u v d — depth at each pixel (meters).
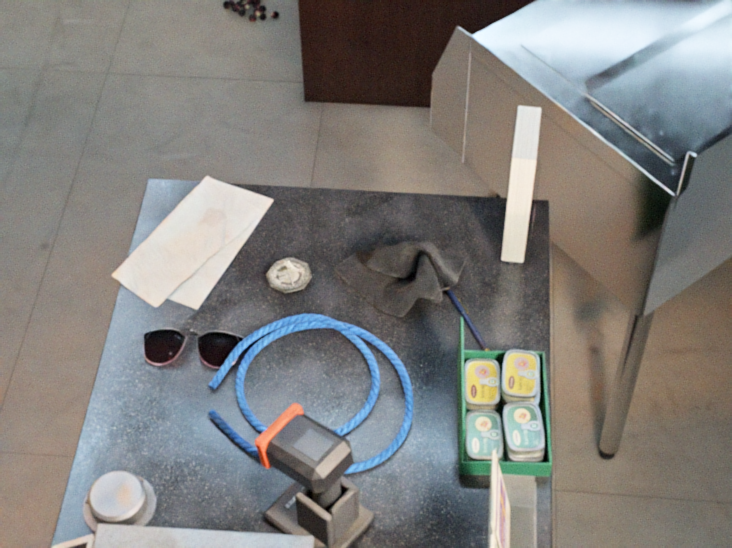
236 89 3.457
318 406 1.722
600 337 2.904
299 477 1.474
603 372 2.843
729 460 2.693
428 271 1.814
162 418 1.714
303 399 1.730
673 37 2.226
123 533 1.503
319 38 3.249
